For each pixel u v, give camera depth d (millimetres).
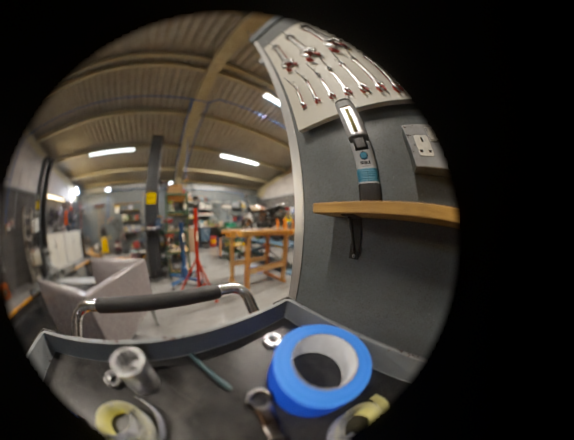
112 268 841
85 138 1434
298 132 287
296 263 368
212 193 5717
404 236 102
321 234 291
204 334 140
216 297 215
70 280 1416
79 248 2932
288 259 3448
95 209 3555
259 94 1683
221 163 4385
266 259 2462
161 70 816
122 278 634
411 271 83
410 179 67
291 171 4620
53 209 1602
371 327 144
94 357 71
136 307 156
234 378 99
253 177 5682
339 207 158
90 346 72
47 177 868
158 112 1735
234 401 69
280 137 3108
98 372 56
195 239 1656
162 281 2136
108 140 1959
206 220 5757
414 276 75
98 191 3509
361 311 179
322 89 136
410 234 89
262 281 2179
